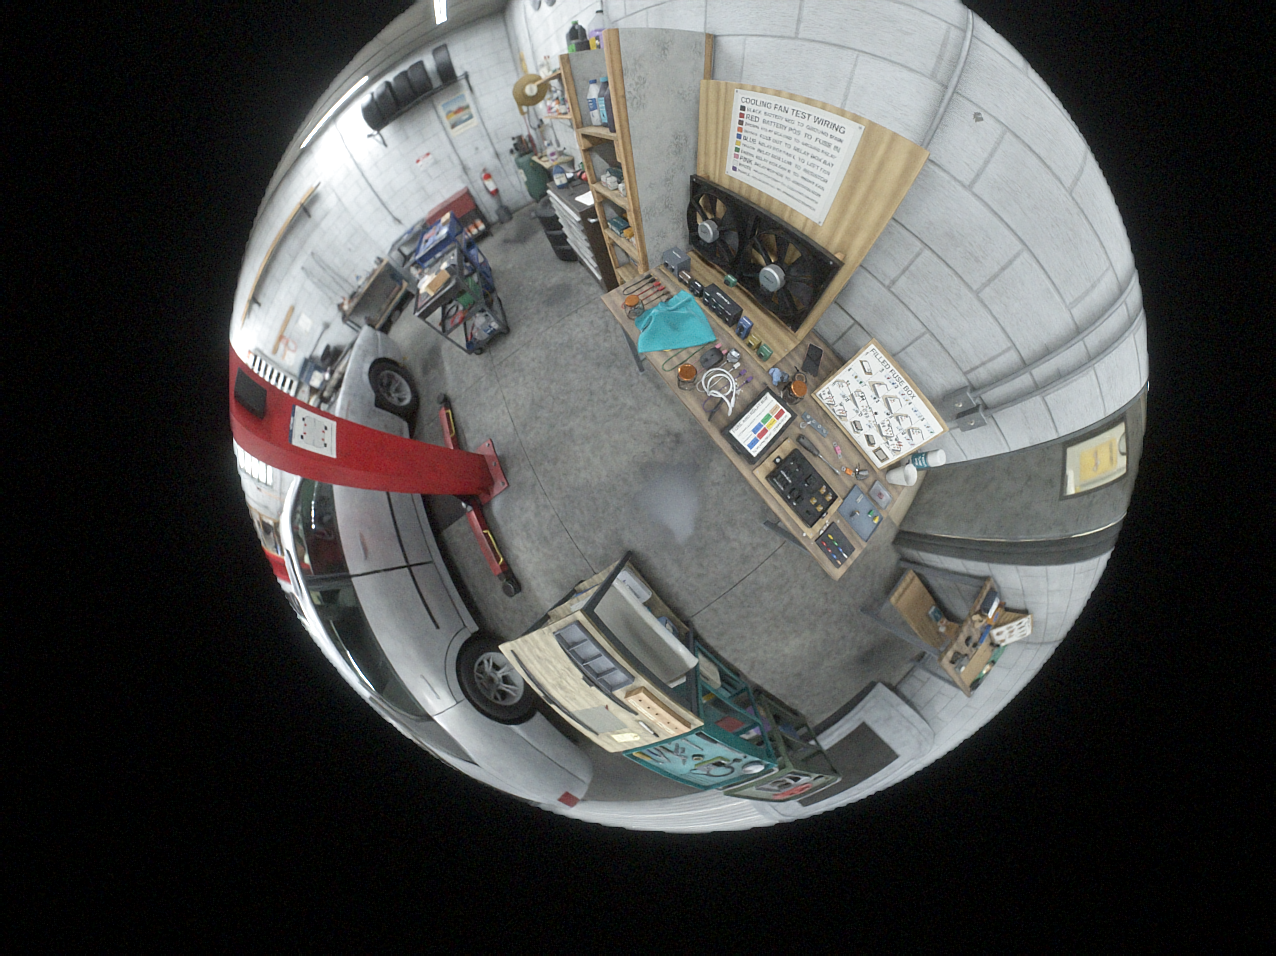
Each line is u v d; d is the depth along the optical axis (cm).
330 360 117.4
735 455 79.3
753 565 129.7
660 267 114.5
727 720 48.9
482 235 290.1
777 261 74.0
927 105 18.4
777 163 53.7
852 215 47.8
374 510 65.0
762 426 79.0
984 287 33.5
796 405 86.9
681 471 157.3
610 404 176.3
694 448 164.1
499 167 236.4
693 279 105.4
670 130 64.6
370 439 57.9
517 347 196.6
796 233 60.3
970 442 53.2
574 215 131.2
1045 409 23.5
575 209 125.3
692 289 104.3
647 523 142.0
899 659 74.0
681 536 138.8
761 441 76.8
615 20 40.3
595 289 224.7
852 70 24.2
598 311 212.8
